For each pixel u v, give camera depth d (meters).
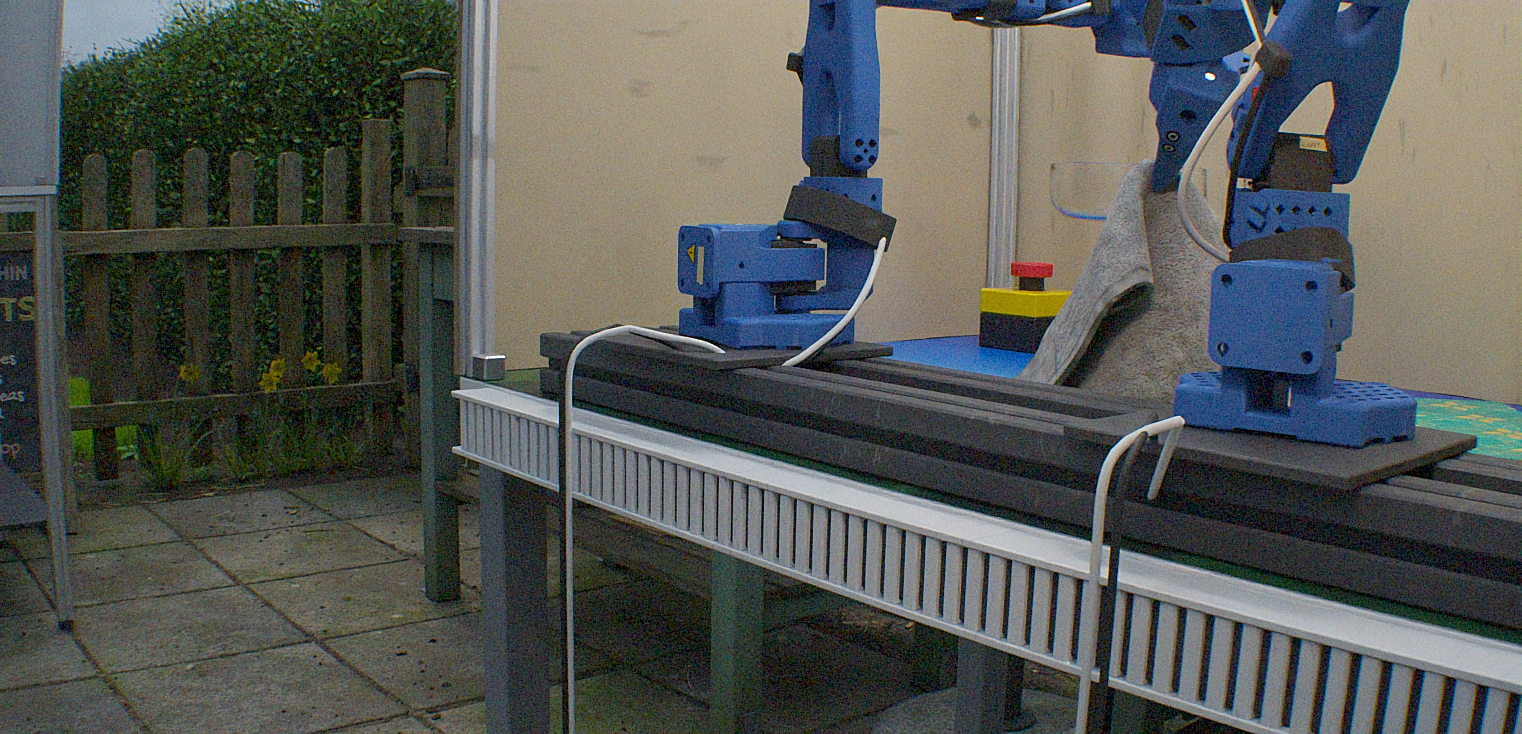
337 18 4.688
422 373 2.835
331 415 4.251
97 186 3.705
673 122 1.105
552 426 0.837
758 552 0.687
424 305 2.806
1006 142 1.323
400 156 4.881
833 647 2.659
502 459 0.900
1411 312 1.017
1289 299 0.518
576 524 2.501
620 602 2.919
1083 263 1.290
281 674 2.385
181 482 3.920
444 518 2.857
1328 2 0.521
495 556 1.000
